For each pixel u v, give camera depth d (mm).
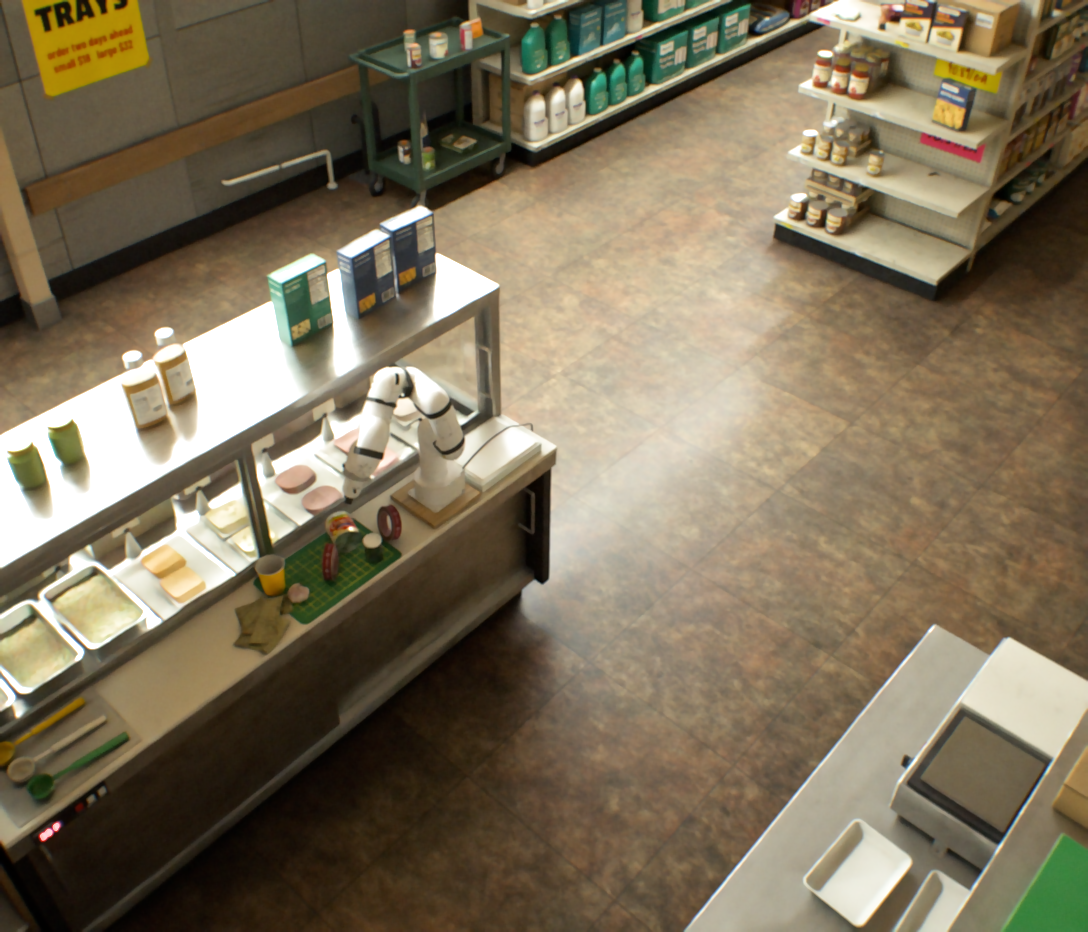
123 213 5631
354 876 3240
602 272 5852
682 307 5597
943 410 4964
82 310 5517
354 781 3481
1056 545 4317
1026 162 5962
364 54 5927
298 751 3305
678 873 3258
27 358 5201
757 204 6446
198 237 6046
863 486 4567
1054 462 4699
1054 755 2369
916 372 5184
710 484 4566
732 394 5040
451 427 3002
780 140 7113
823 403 4995
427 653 3630
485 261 5926
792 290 5728
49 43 4937
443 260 3436
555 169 6771
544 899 3192
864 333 5429
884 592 4117
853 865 2304
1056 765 1864
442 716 3669
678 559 4233
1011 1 4957
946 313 5574
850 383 5113
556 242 6090
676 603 4060
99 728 2687
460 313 3243
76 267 5564
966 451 4747
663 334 5409
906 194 5480
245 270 5824
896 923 2212
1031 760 2351
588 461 4669
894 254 5740
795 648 3907
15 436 2571
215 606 2994
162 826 2968
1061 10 5400
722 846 3325
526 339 5365
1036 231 6238
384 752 3562
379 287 3188
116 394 2894
